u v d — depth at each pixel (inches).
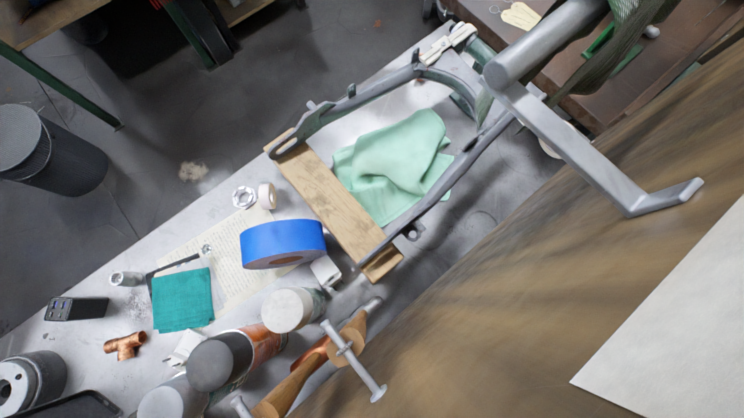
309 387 21.46
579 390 3.65
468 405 5.14
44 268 56.91
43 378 20.24
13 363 19.92
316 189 21.18
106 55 69.81
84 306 21.15
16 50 46.68
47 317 20.02
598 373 3.63
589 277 5.83
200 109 65.89
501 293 8.88
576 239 8.11
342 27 71.66
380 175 25.28
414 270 23.60
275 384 21.53
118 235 58.51
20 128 49.69
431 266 23.68
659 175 7.66
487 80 7.36
